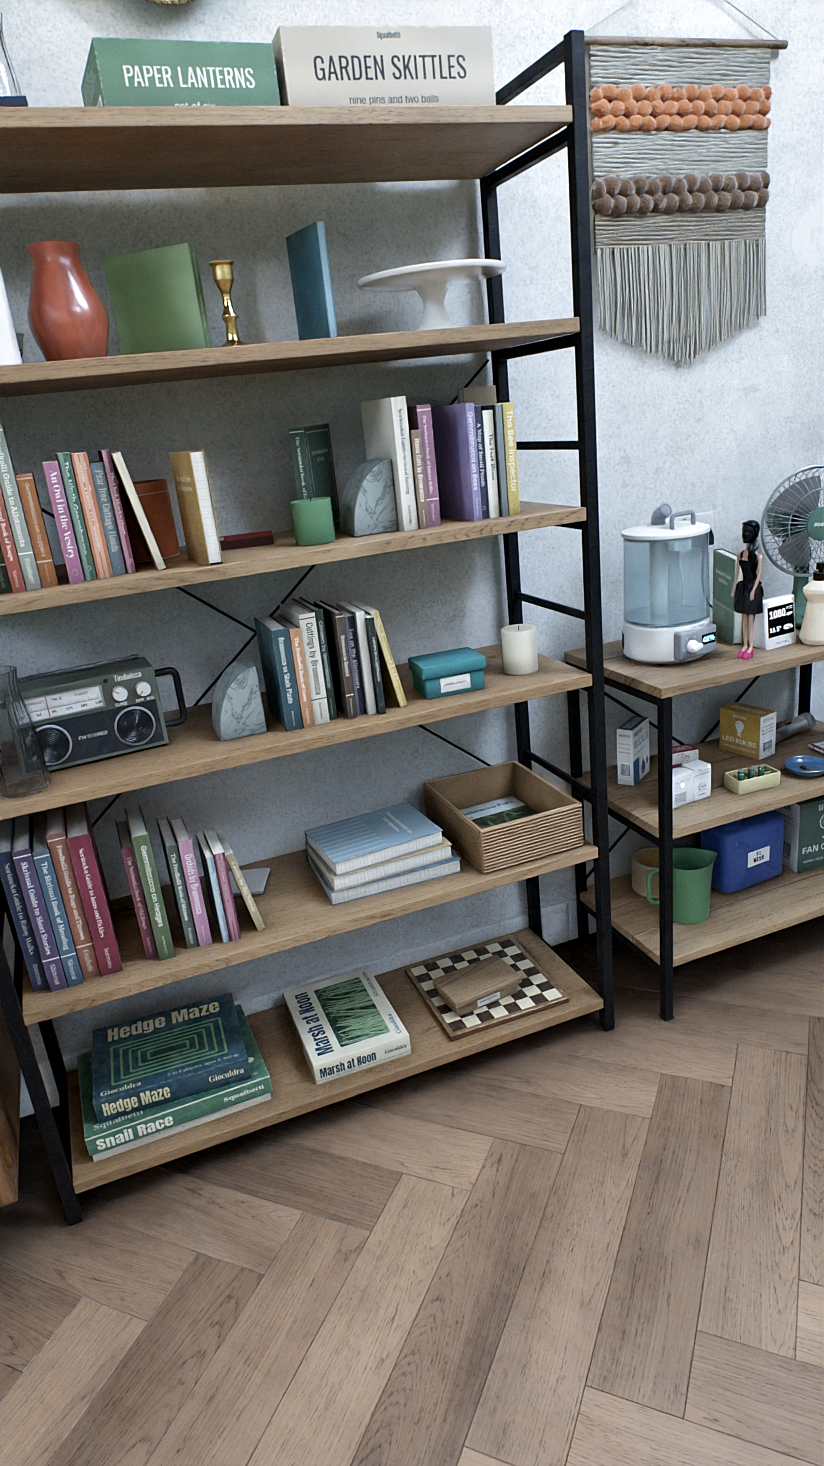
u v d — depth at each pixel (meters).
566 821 1.893
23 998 1.612
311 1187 1.745
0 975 1.529
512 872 1.854
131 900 1.871
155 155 1.394
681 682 1.837
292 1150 1.839
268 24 1.599
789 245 2.090
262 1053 1.992
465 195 1.801
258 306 1.724
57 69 1.510
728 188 1.962
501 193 1.825
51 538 1.711
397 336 1.463
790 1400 1.295
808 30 1.958
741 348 2.122
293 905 1.821
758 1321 1.407
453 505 1.720
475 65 1.436
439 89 1.431
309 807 2.062
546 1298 1.480
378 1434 1.310
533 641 1.815
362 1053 1.895
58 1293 1.585
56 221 1.570
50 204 1.560
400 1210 1.673
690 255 1.982
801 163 2.041
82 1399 1.404
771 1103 1.821
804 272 2.124
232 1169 1.808
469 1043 1.951
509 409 1.617
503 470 1.639
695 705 2.376
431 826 1.887
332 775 2.060
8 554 1.394
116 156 1.378
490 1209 1.654
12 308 1.584
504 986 2.044
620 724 2.307
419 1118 1.884
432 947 2.278
